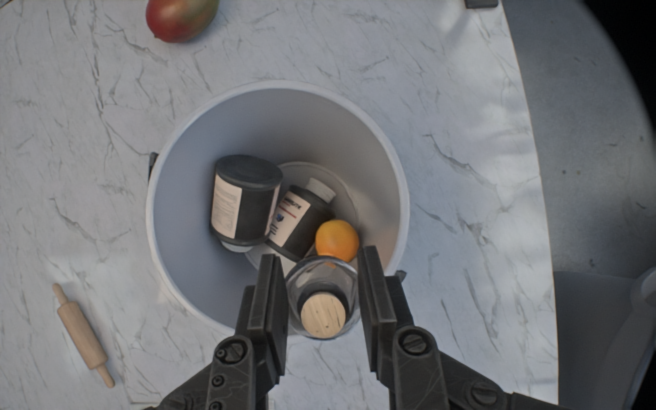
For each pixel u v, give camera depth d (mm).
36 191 653
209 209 480
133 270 620
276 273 121
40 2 659
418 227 548
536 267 521
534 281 522
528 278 523
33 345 657
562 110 1147
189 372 605
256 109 377
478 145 534
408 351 90
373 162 371
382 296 103
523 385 523
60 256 644
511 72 524
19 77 663
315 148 487
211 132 384
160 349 613
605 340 673
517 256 526
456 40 537
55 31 650
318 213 486
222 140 413
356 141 375
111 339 628
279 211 500
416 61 547
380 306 99
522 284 524
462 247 539
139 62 619
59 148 645
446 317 542
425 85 545
